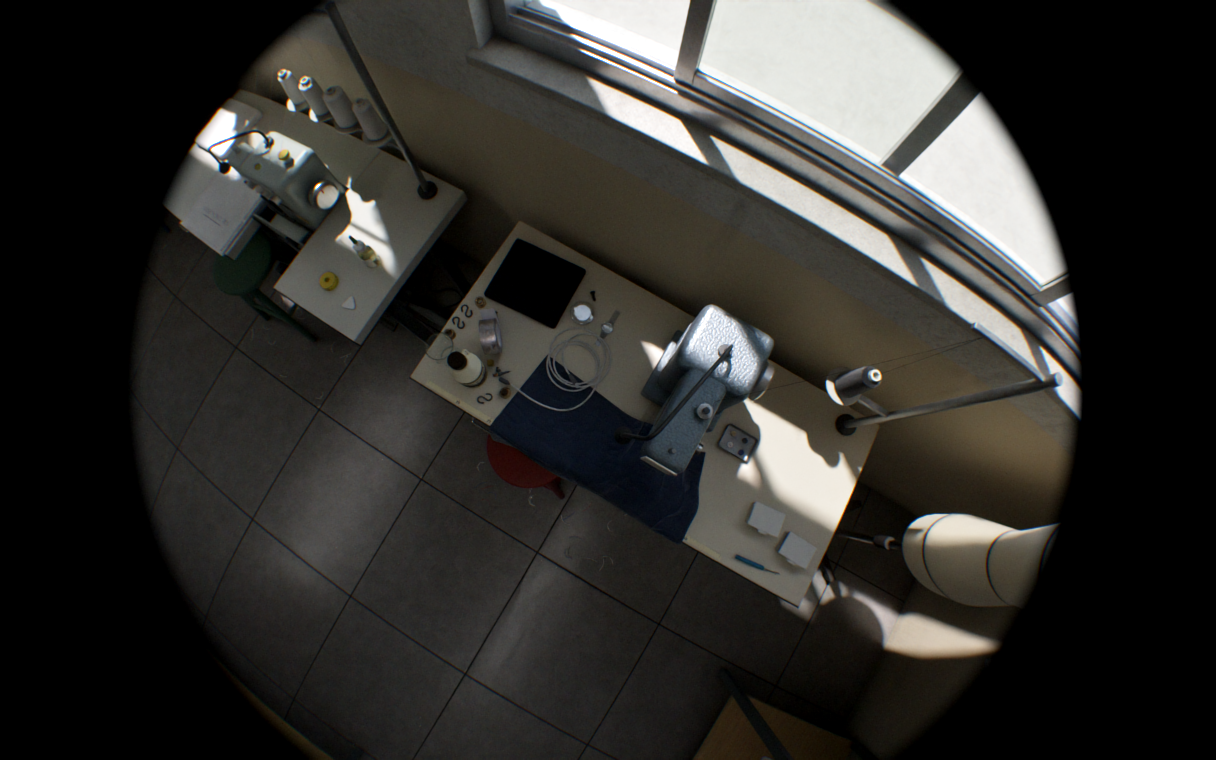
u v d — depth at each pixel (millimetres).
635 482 1008
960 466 1173
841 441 1109
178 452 1748
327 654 1615
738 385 819
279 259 1563
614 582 1728
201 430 1776
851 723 1589
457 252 1993
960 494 1345
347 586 1678
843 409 1126
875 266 686
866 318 858
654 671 1661
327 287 1126
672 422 800
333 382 1848
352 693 1587
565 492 1793
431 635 1656
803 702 1646
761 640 1698
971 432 984
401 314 1401
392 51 853
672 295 1250
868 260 684
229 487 1732
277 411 1811
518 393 1100
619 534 1767
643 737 1603
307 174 1050
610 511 1784
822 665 1681
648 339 1145
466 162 1173
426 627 1661
